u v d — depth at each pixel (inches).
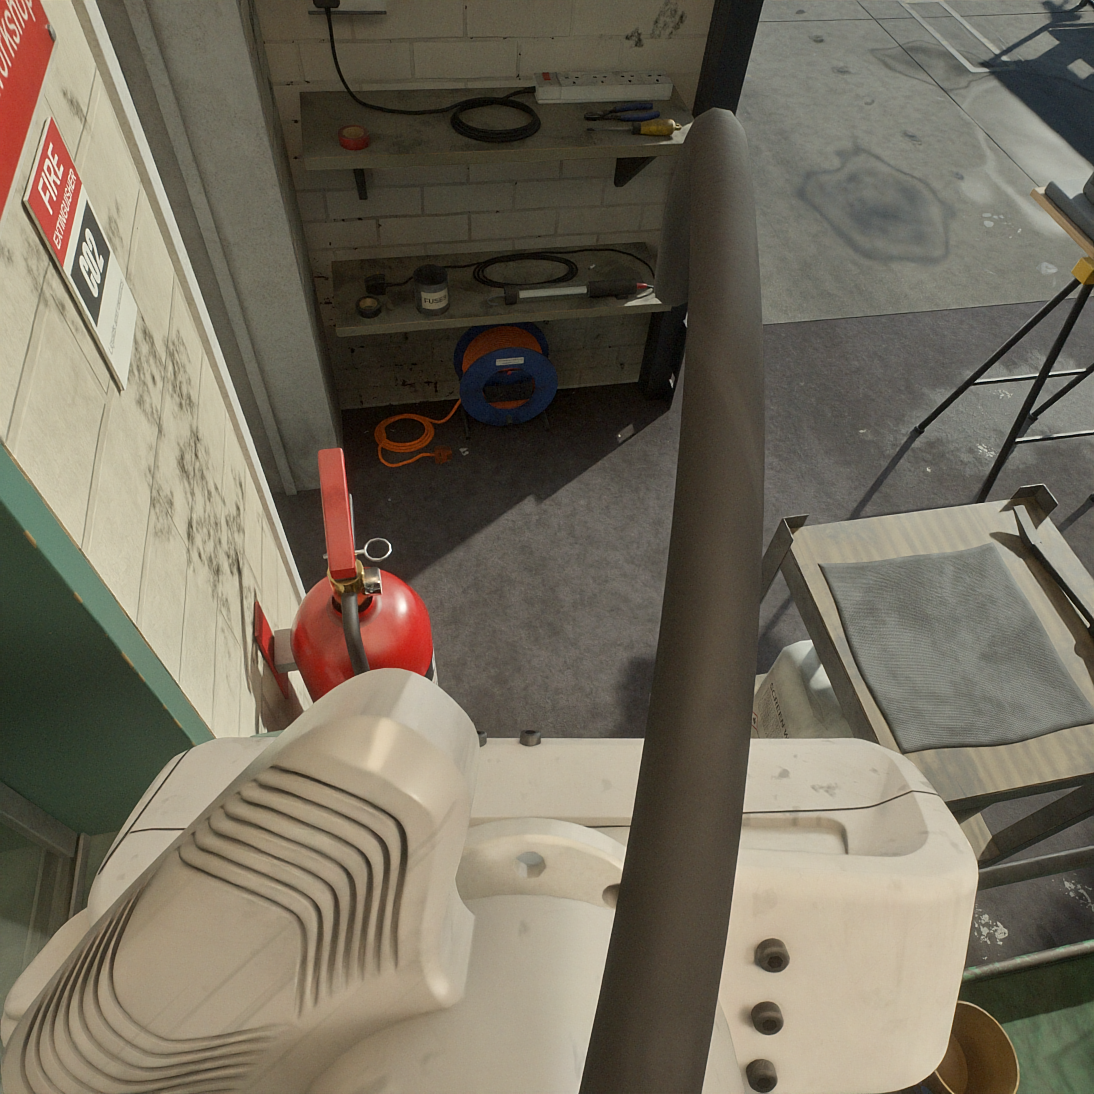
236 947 4.23
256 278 63.59
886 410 98.38
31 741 19.06
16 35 15.43
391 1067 4.13
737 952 5.98
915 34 165.32
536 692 72.98
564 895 6.23
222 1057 4.54
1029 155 138.62
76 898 23.15
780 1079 6.37
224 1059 4.52
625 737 71.03
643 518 85.71
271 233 60.80
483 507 85.07
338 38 61.39
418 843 4.05
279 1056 4.51
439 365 89.62
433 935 4.31
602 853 6.14
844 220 122.86
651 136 63.59
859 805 7.36
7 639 15.64
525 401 88.36
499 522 84.05
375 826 4.00
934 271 116.53
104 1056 4.45
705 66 67.85
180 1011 4.37
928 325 108.94
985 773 31.59
